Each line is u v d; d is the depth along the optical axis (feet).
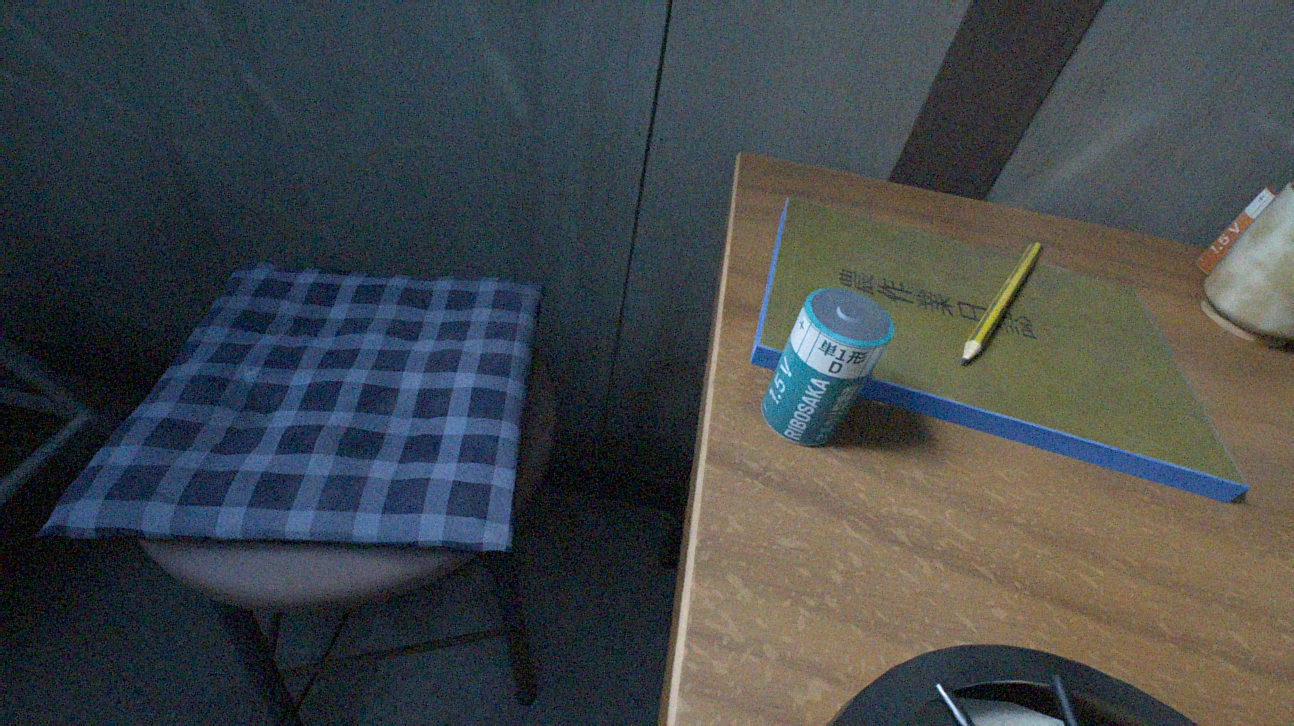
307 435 1.203
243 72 1.662
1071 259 1.293
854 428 0.844
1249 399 1.017
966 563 0.709
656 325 2.024
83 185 2.049
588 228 1.810
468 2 1.437
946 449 0.838
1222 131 1.343
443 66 1.552
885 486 0.777
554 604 2.401
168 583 2.263
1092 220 1.528
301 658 2.141
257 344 1.389
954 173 1.505
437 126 1.670
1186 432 0.874
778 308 0.958
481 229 1.882
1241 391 1.030
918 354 0.921
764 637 0.614
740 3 1.339
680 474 2.572
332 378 1.322
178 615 2.189
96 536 1.051
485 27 1.469
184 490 1.095
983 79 1.352
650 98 1.515
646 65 1.463
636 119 1.558
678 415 2.315
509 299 1.580
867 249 1.130
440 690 2.127
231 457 1.167
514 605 1.639
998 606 0.674
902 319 0.982
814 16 1.331
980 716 0.567
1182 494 0.837
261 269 1.579
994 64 1.329
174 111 1.786
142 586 2.243
